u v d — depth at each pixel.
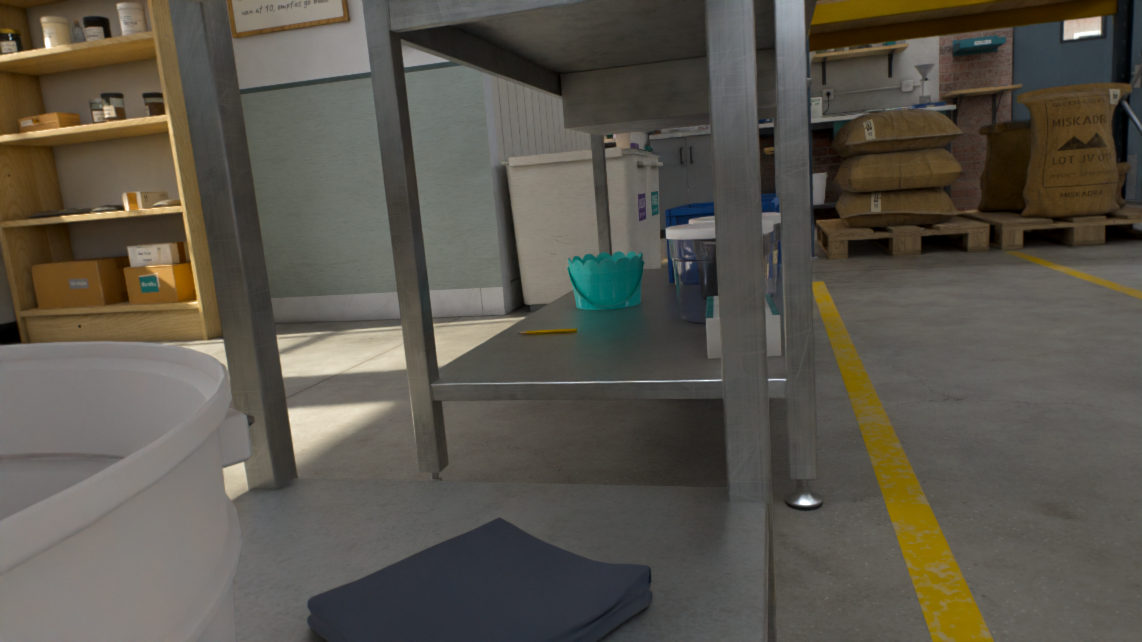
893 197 4.294
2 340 3.719
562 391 1.215
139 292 3.320
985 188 4.774
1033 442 1.335
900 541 1.025
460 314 3.277
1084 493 1.123
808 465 1.135
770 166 6.974
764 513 0.686
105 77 3.479
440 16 1.152
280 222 3.413
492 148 3.142
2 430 0.274
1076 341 2.004
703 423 1.586
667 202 6.683
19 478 0.276
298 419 1.871
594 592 0.542
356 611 0.536
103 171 3.578
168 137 3.455
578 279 1.905
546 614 0.515
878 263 3.895
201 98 0.777
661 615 0.538
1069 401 1.535
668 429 1.566
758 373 0.687
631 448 1.472
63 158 3.621
